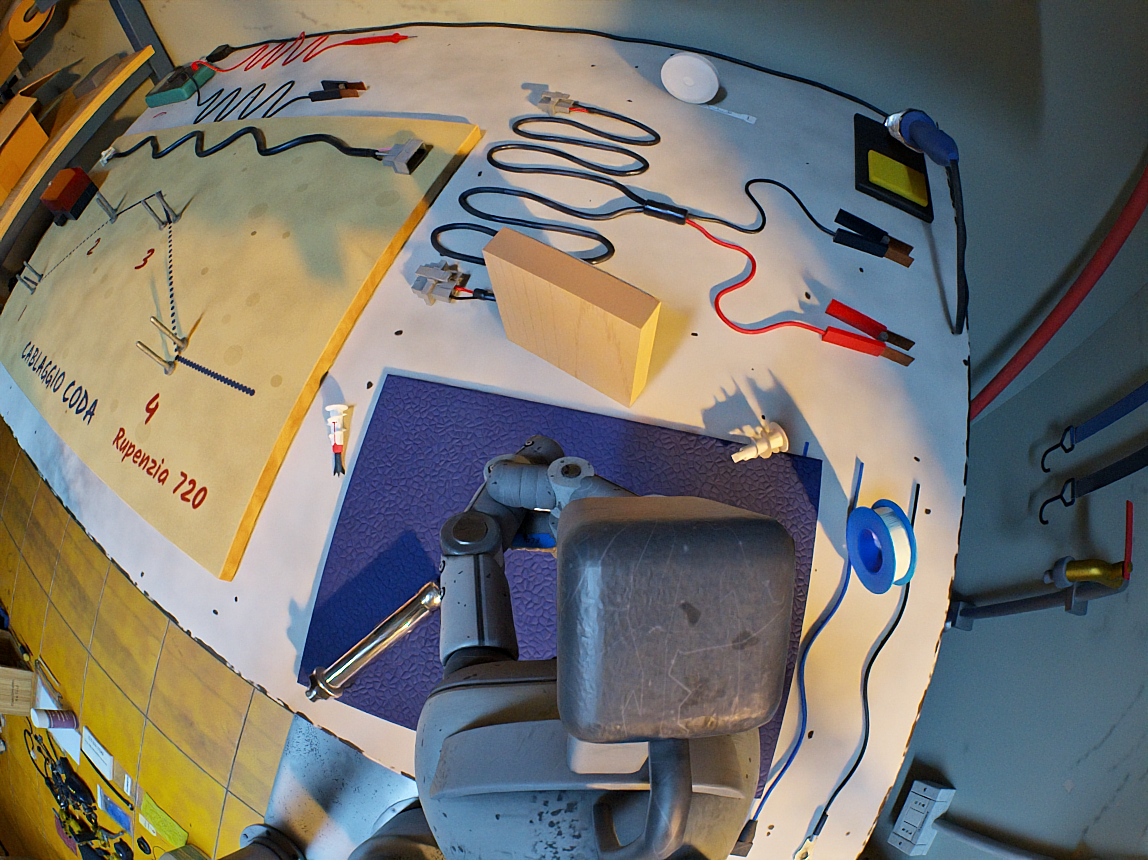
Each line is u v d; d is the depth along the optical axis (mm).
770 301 335
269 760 907
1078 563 336
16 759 746
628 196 365
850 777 224
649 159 387
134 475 294
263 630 271
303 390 311
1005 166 386
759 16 390
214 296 345
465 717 89
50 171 449
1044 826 251
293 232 361
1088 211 343
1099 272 330
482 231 361
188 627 270
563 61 450
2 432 1277
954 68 324
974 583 685
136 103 738
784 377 315
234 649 266
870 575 249
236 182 396
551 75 440
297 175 388
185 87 504
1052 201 375
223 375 318
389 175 375
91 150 964
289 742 400
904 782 608
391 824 333
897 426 300
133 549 289
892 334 311
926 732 630
